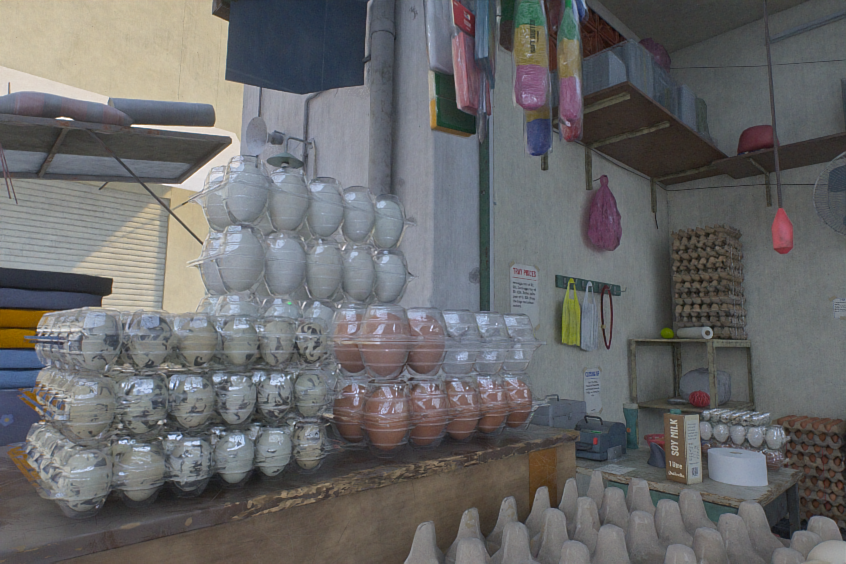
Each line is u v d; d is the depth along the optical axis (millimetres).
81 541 264
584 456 1792
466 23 977
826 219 2854
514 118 2361
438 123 1003
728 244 2966
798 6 3043
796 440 2605
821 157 2807
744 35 3240
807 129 2955
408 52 1923
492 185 1984
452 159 1839
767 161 2879
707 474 1608
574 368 2538
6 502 313
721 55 3328
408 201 1845
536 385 2312
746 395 3054
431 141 1786
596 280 2755
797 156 2797
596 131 2619
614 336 2841
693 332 2808
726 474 1509
